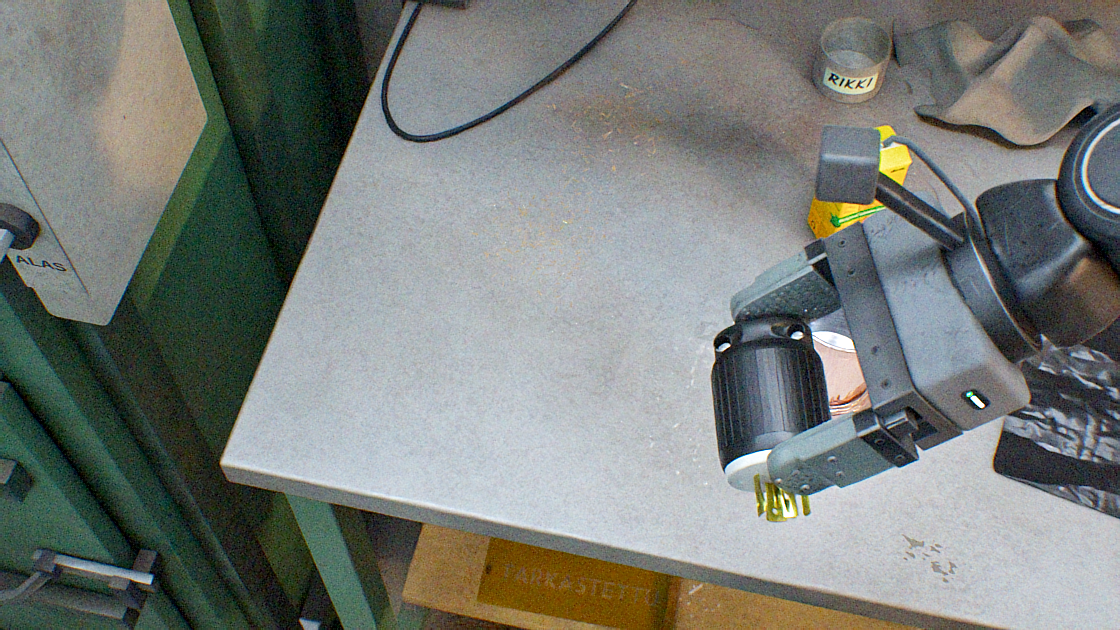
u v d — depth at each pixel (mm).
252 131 1178
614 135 1143
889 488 962
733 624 1563
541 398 1002
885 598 916
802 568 928
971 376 538
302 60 1334
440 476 967
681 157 1130
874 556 933
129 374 1016
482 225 1091
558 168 1124
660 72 1183
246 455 976
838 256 597
